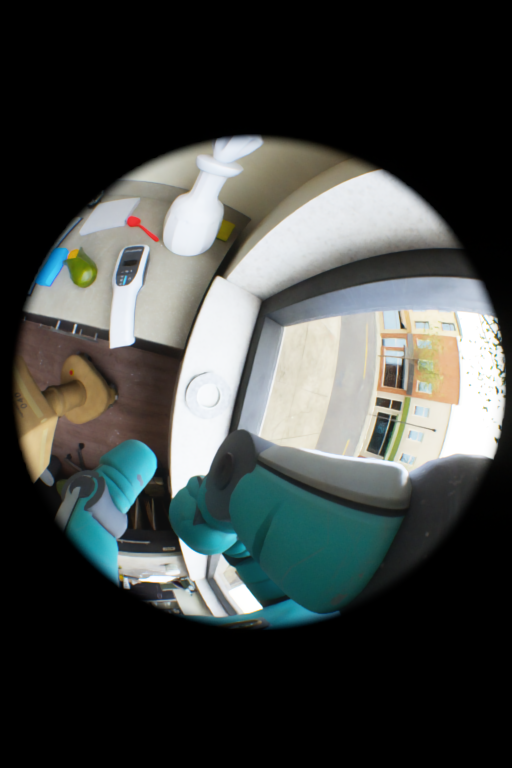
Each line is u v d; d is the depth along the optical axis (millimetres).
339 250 96
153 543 231
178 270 207
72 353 377
